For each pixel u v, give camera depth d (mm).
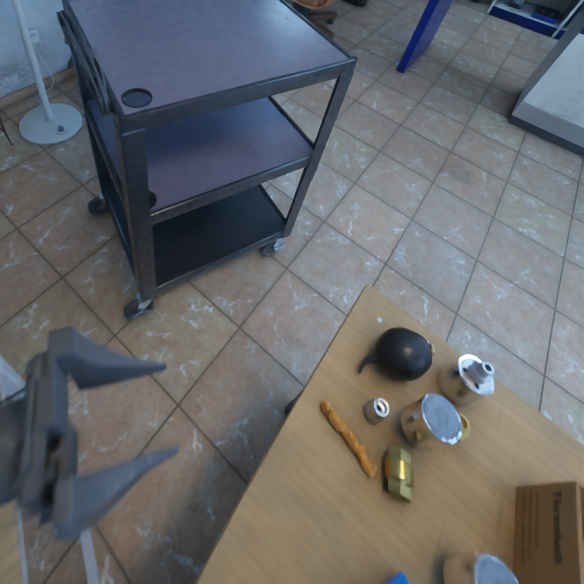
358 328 786
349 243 1897
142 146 896
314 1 2886
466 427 653
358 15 3646
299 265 1784
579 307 1806
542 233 2080
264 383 1434
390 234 1961
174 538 1145
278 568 551
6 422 279
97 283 1620
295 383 1446
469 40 3555
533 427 706
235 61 1025
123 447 1265
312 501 599
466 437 656
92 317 1525
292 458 630
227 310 1604
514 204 2202
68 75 2506
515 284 1847
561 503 560
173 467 1245
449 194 2197
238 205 1744
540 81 2474
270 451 633
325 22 3470
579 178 2420
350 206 2057
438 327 1657
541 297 1816
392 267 1832
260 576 544
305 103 2624
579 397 1542
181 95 902
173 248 1560
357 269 1803
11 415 284
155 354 1460
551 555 540
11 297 1543
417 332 794
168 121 889
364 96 2758
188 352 1477
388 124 2570
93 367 323
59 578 1081
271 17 1220
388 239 1939
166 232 1607
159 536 1145
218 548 556
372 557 570
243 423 1344
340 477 622
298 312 1632
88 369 323
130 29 1077
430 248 1930
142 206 1047
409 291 1757
